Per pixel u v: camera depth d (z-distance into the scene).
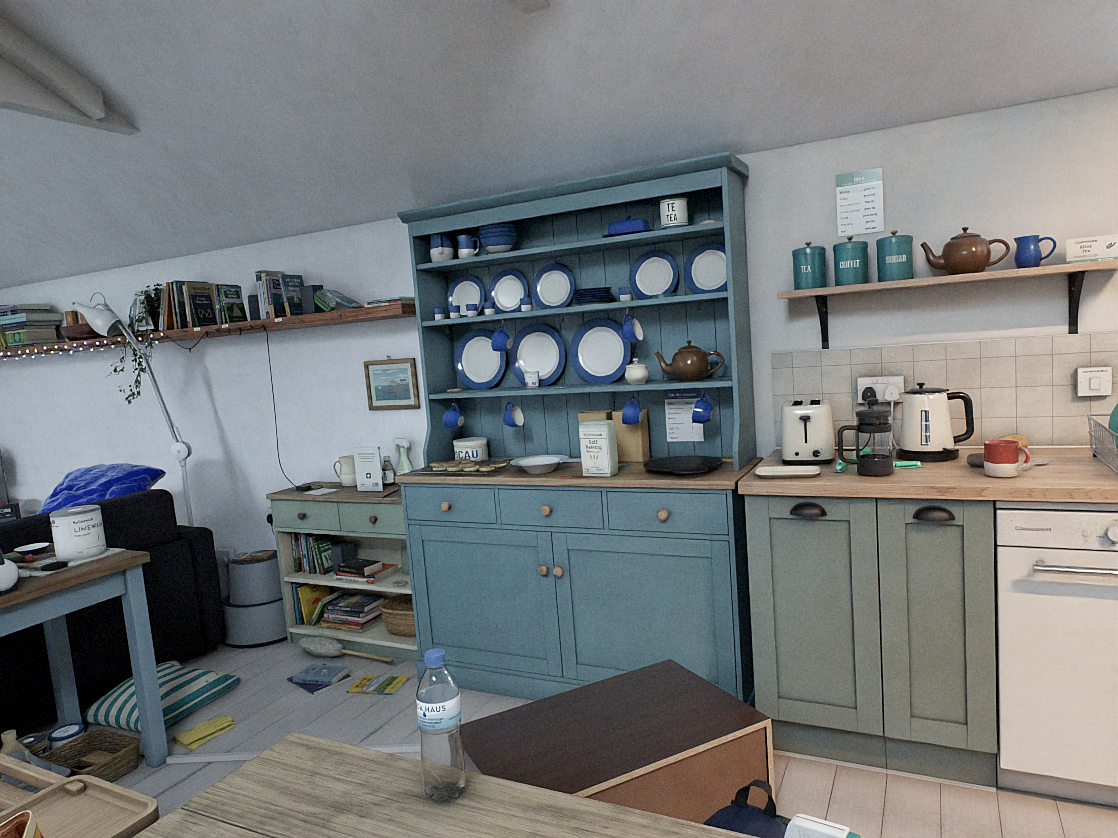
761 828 1.489
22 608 2.262
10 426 5.093
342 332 3.680
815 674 2.265
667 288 2.858
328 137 2.956
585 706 2.225
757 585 2.301
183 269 4.126
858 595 2.171
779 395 2.774
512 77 2.518
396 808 1.038
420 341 3.165
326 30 2.427
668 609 2.608
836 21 2.143
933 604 2.091
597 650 2.757
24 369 4.930
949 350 2.507
